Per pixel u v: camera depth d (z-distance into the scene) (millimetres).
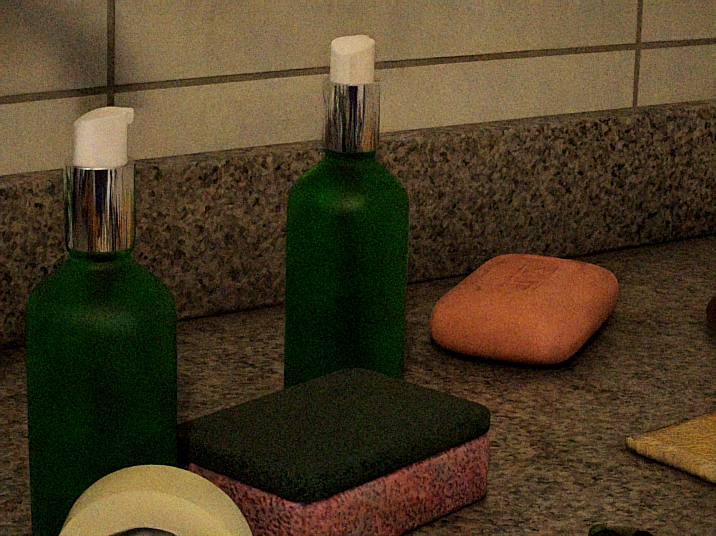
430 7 883
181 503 493
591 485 651
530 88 929
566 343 760
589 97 952
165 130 820
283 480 568
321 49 855
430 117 899
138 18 799
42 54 778
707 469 653
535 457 676
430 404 632
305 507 568
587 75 948
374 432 605
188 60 818
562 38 933
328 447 591
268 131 850
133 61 803
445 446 611
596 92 954
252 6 829
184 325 816
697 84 992
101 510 494
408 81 886
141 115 811
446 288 882
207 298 824
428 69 891
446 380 755
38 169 790
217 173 812
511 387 749
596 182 936
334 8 853
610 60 954
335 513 575
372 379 655
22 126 781
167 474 505
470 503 630
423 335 812
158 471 506
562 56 935
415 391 645
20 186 761
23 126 781
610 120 932
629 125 939
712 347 806
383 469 589
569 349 762
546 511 628
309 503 569
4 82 771
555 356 761
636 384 756
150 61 807
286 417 616
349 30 861
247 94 839
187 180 804
